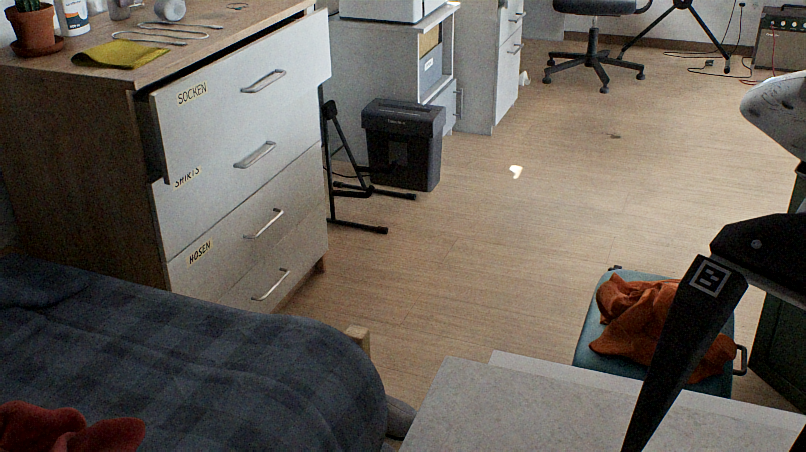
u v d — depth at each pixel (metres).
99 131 1.641
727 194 3.072
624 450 0.461
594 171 3.279
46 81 1.632
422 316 2.386
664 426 0.798
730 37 4.665
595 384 0.861
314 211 2.425
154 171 1.692
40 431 1.179
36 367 1.379
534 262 2.650
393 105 3.085
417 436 0.791
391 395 2.074
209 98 1.718
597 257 2.672
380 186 3.187
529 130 3.690
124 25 1.918
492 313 2.394
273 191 2.160
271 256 2.213
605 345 1.854
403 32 3.022
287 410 1.269
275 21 1.994
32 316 1.480
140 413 1.271
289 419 1.260
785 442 0.776
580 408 0.823
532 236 2.806
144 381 1.340
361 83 3.196
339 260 2.683
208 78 1.702
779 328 2.001
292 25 2.005
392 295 2.489
